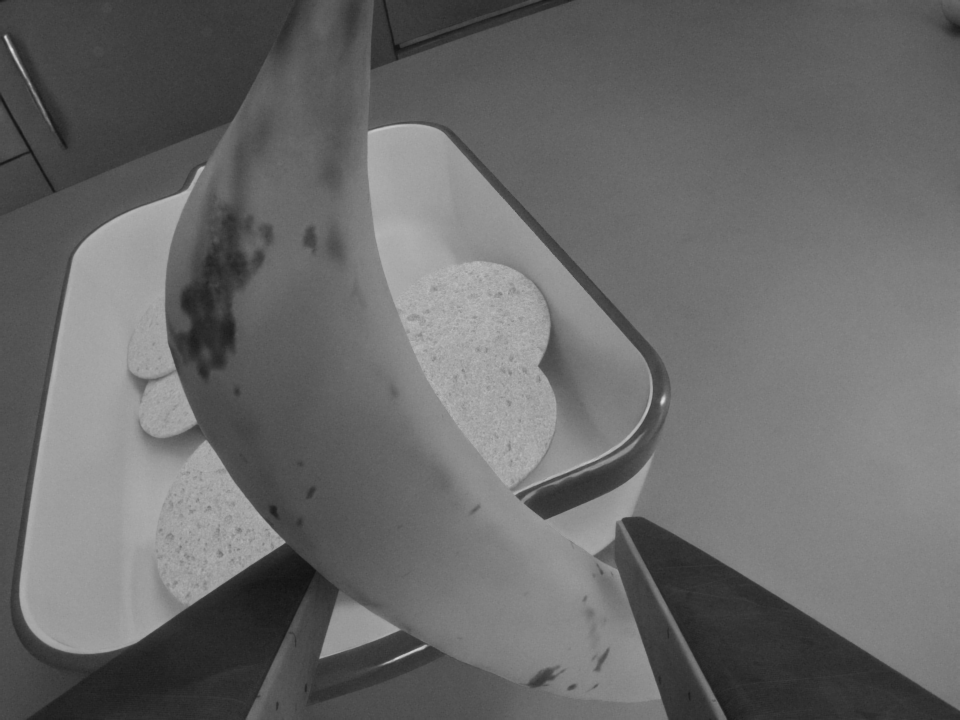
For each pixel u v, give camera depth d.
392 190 0.421
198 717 0.075
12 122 0.914
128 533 0.272
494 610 0.113
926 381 0.291
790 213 0.400
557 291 0.286
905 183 0.406
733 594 0.102
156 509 0.287
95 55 0.929
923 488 0.253
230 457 0.086
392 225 0.427
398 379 0.086
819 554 0.241
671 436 0.292
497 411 0.267
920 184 0.403
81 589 0.224
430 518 0.097
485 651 0.120
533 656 0.124
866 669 0.081
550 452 0.280
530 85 0.600
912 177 0.410
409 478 0.092
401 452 0.090
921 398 0.285
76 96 0.943
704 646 0.089
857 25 0.609
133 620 0.244
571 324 0.280
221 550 0.234
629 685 0.140
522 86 0.601
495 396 0.271
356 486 0.089
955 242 0.358
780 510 0.257
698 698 0.082
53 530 0.225
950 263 0.346
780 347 0.321
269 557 0.118
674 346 0.332
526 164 0.491
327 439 0.083
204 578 0.230
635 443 0.202
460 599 0.108
